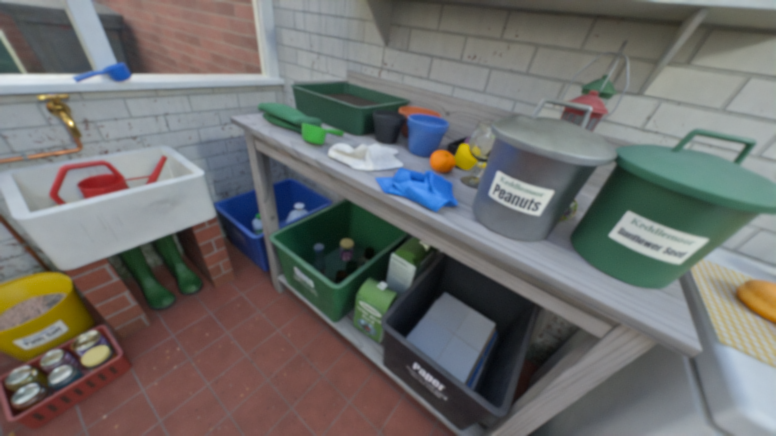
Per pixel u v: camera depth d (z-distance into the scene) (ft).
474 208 1.804
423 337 3.298
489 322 3.603
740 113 1.951
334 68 4.027
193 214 3.450
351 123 2.774
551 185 1.381
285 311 4.214
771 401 1.099
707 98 2.014
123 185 3.053
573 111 1.823
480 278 3.731
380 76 3.612
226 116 4.413
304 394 3.310
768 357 1.277
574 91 2.462
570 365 1.684
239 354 3.591
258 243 4.289
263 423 3.019
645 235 1.286
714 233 1.167
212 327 3.843
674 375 1.466
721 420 1.133
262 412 3.101
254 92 4.599
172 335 3.675
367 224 4.727
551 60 2.469
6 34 9.406
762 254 2.174
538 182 1.391
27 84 2.698
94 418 2.856
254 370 3.455
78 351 3.048
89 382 2.939
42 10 6.834
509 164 1.451
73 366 2.920
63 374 2.823
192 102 3.953
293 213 5.273
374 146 2.517
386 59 3.457
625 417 1.645
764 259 2.178
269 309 4.204
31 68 10.119
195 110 4.028
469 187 2.175
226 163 4.762
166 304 3.921
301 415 3.129
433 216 1.733
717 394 1.192
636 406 1.608
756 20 1.613
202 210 3.520
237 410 3.085
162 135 3.843
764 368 1.229
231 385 3.278
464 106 2.992
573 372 1.674
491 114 2.858
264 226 3.679
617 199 1.369
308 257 4.407
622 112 2.326
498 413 2.214
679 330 1.219
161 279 4.382
